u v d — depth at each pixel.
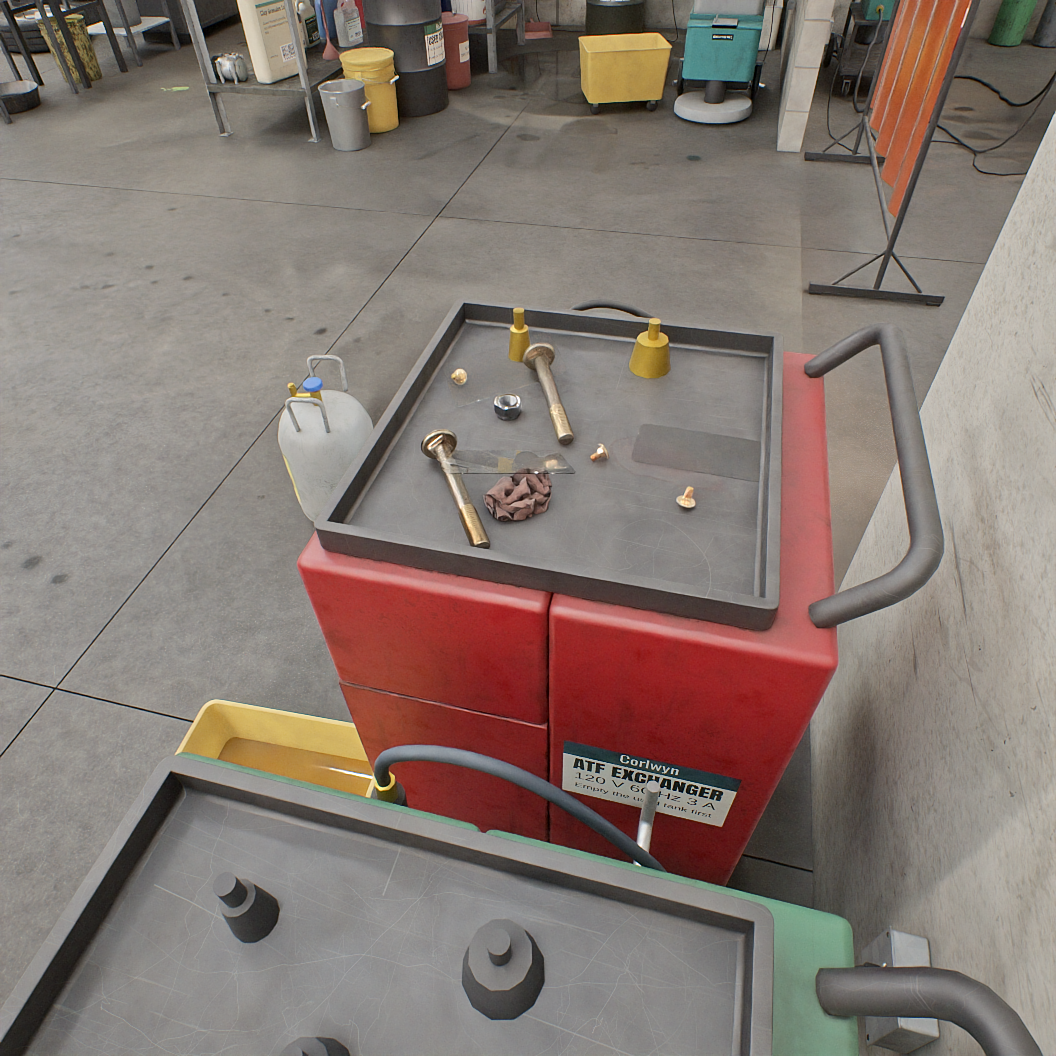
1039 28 5.360
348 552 0.714
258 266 3.176
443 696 0.831
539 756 0.877
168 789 0.530
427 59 4.391
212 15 6.164
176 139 4.375
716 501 0.754
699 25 4.133
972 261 3.065
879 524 1.317
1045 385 0.788
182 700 1.660
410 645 0.770
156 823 0.523
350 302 2.935
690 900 0.459
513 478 0.769
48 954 0.446
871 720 1.179
